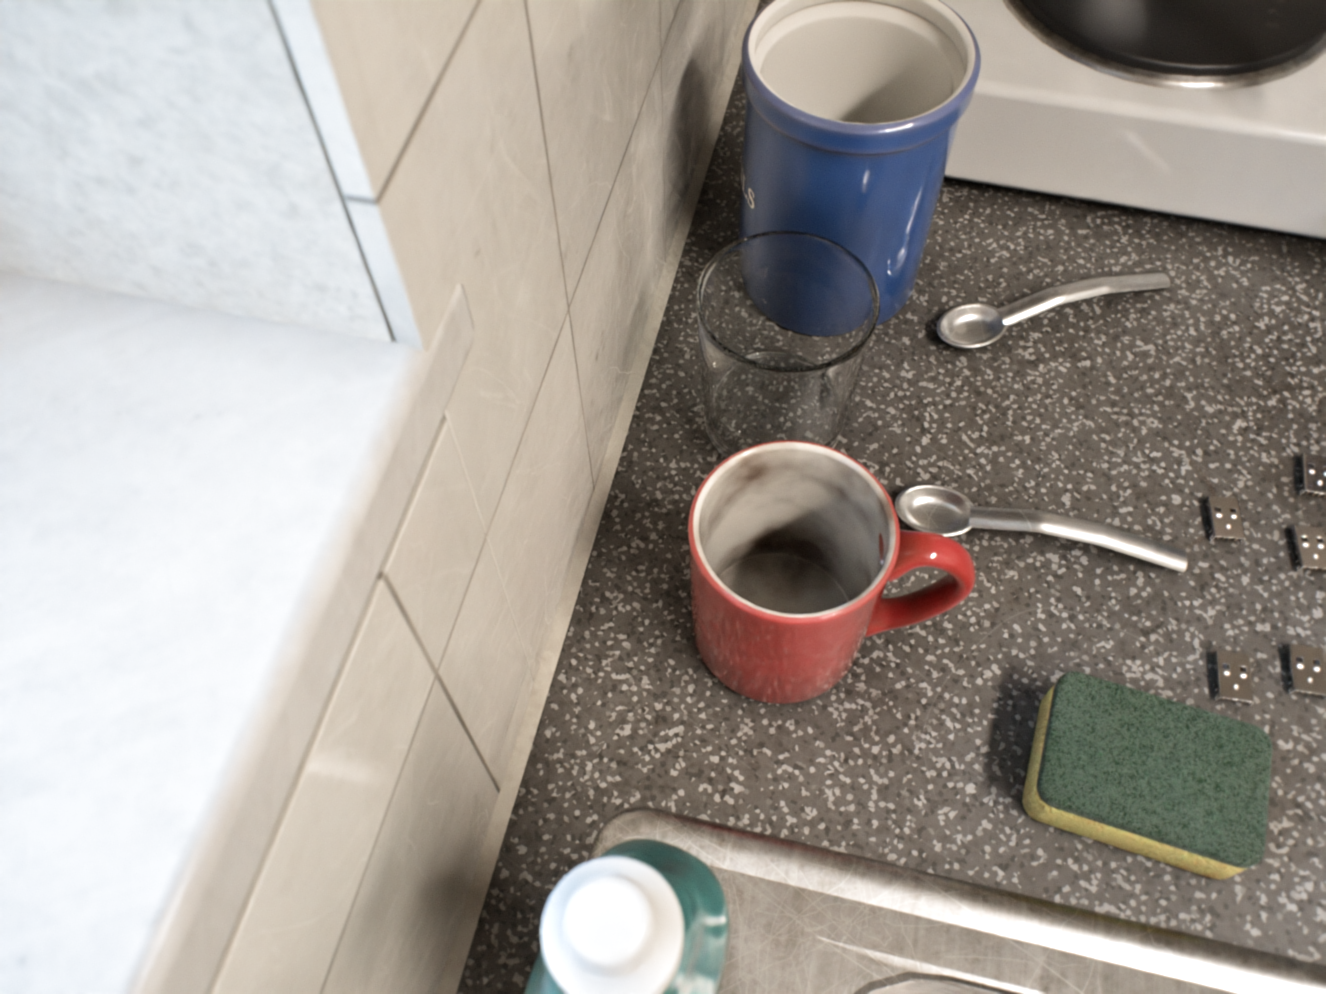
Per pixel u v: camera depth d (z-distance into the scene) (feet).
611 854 0.995
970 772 1.517
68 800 0.727
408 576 0.981
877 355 1.885
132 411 0.887
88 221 0.873
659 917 0.765
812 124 1.517
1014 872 1.449
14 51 0.728
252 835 0.765
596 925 0.719
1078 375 1.856
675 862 0.974
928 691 1.578
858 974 1.383
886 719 1.558
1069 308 1.929
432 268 0.897
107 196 0.839
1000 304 1.937
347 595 0.847
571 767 1.532
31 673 0.773
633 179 1.578
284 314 0.920
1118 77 1.865
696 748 1.542
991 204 2.059
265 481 0.850
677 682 1.592
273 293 0.898
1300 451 1.771
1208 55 1.842
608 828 1.478
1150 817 1.385
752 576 1.651
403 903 1.158
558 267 1.274
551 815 1.499
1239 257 1.981
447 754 1.212
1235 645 1.604
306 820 0.861
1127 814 1.388
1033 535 1.703
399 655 0.998
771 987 1.377
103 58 0.715
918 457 1.779
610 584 1.674
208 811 0.724
